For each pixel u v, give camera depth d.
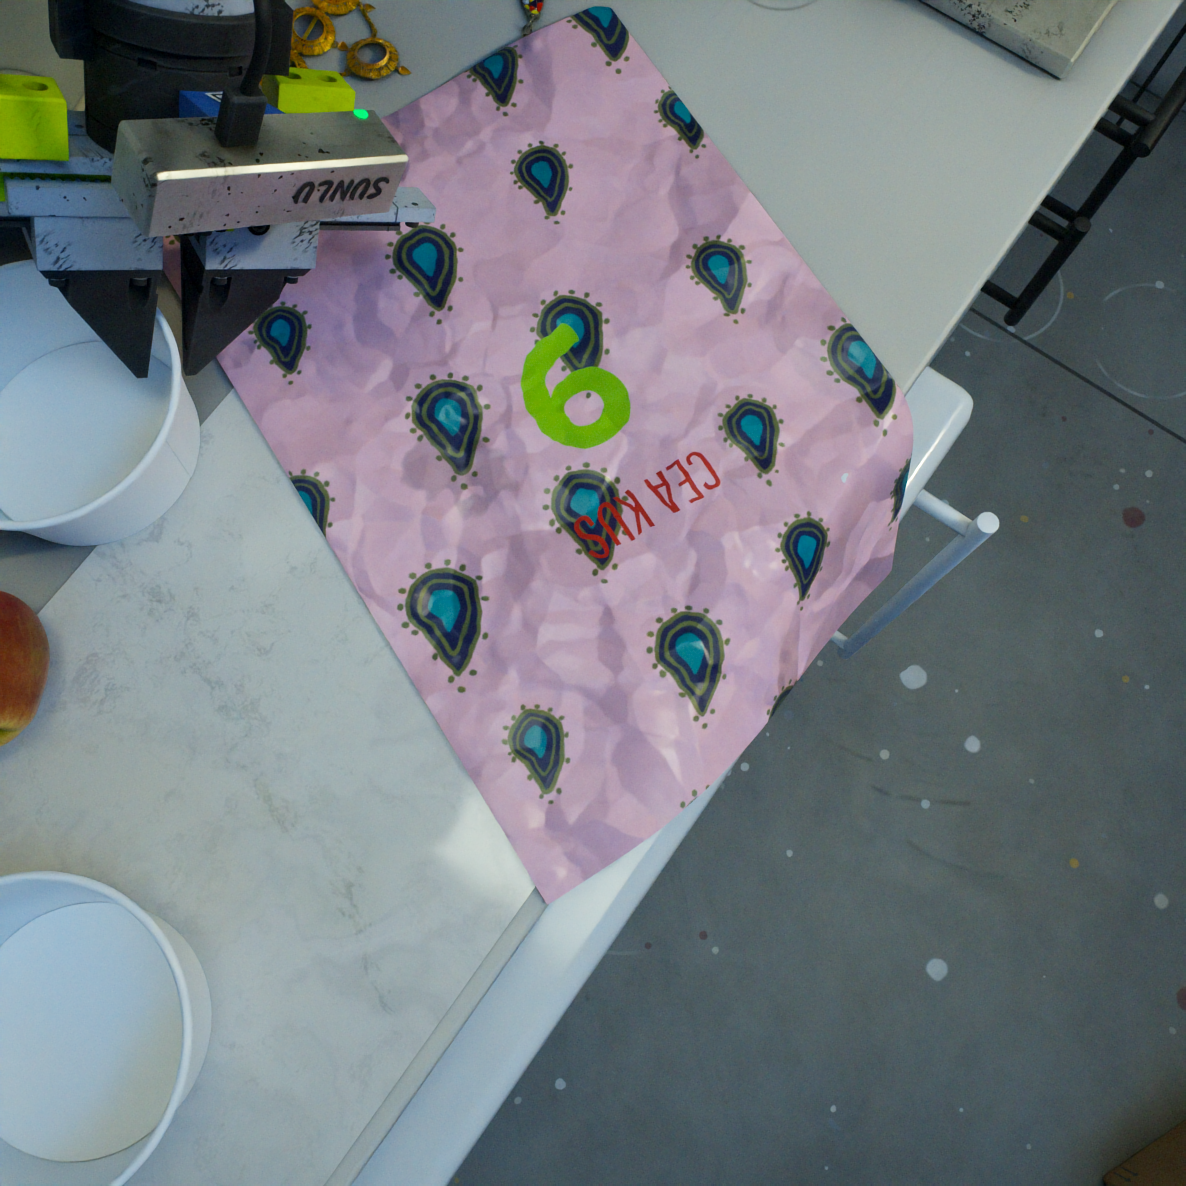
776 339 0.519
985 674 1.396
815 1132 1.266
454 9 0.565
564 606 0.487
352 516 0.496
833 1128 1.267
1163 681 1.395
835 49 0.560
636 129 0.547
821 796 1.358
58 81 0.539
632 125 0.547
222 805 0.466
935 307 0.525
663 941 1.316
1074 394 1.489
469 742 0.471
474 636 0.483
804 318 0.522
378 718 0.476
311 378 0.512
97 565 0.492
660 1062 1.283
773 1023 1.294
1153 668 1.399
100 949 0.445
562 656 0.481
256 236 0.431
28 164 0.378
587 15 0.560
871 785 1.362
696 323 0.520
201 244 0.430
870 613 1.414
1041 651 1.403
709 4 0.566
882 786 1.361
